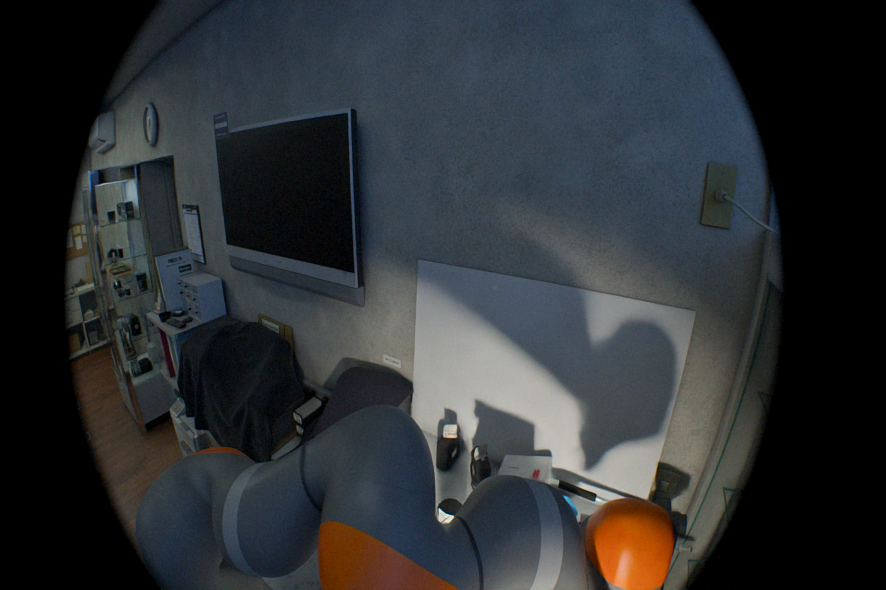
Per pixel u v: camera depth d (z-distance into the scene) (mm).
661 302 747
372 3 961
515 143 847
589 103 734
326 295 1259
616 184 745
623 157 723
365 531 299
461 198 963
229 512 385
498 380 1005
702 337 710
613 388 832
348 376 1243
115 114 2531
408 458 355
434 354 1115
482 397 1044
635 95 678
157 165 2405
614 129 719
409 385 1247
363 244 1206
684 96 625
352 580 278
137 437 2492
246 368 1479
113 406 2794
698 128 625
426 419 1179
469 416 1081
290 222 1246
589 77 719
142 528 414
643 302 765
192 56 1565
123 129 2420
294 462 402
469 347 1039
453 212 986
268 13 1202
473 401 1064
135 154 2314
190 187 1848
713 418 726
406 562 294
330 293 1225
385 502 317
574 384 886
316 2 1069
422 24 898
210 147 1630
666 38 613
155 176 2406
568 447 921
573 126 765
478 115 880
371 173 1113
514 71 804
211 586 467
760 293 596
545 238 863
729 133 590
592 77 716
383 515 309
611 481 867
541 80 777
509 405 999
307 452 405
